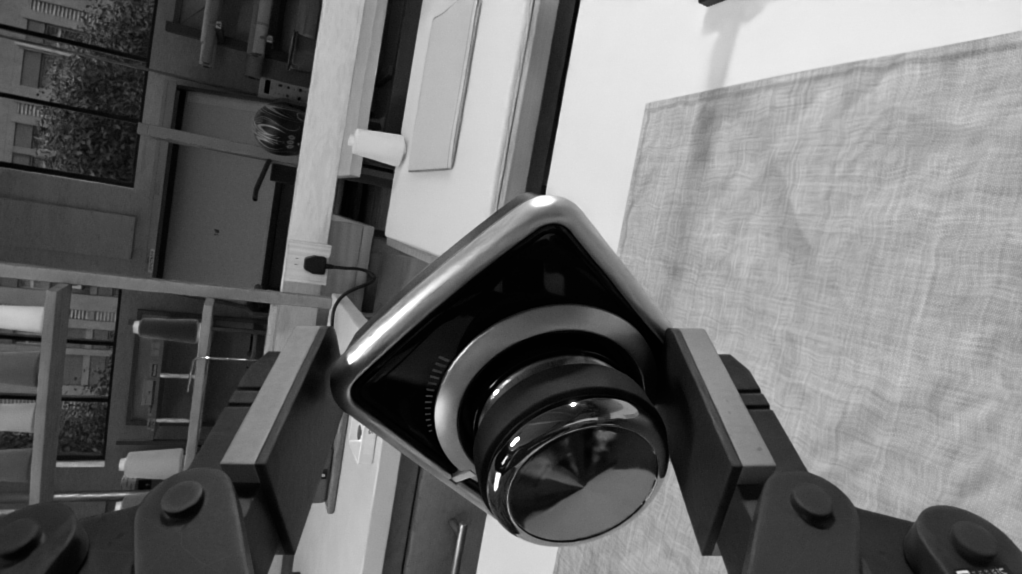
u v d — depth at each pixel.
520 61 0.689
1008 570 0.063
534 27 0.677
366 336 0.102
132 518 0.074
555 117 2.251
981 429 0.248
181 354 5.338
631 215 0.501
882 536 0.073
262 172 3.170
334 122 1.160
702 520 0.090
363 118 1.475
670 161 0.463
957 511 0.071
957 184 0.269
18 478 0.934
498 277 0.099
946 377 0.264
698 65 0.447
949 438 0.260
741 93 0.402
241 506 0.077
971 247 0.261
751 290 0.374
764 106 0.382
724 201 0.405
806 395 0.329
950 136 0.275
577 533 0.100
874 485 0.288
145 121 4.913
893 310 0.290
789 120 0.362
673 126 0.464
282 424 0.085
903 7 0.303
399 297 0.109
